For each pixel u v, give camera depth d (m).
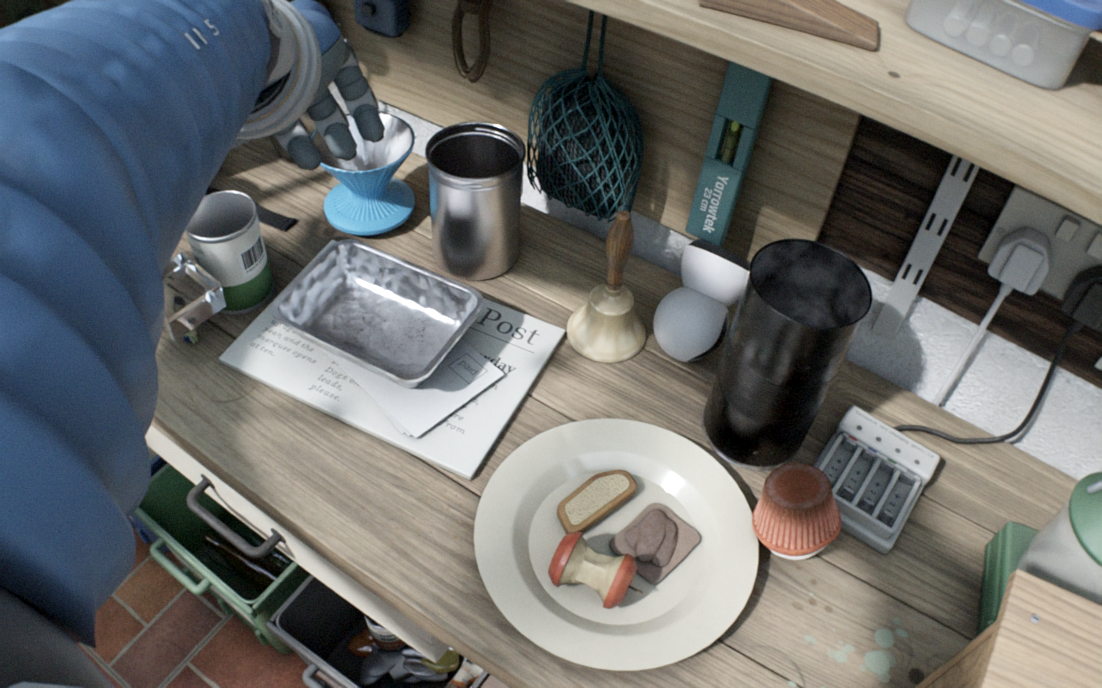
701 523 0.723
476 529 0.691
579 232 0.972
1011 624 0.455
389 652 1.426
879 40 0.476
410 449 0.756
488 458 0.764
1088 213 0.403
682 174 0.853
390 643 1.391
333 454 0.756
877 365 0.883
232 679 1.445
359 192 0.919
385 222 0.935
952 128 0.423
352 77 0.692
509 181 0.824
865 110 0.447
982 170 0.676
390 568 0.686
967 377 0.821
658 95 0.806
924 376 0.854
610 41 0.796
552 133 0.846
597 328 0.835
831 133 0.724
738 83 0.710
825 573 0.702
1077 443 0.784
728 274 0.792
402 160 0.882
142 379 0.145
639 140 0.808
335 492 0.730
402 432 0.764
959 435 0.808
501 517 0.706
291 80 0.462
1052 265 0.677
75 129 0.144
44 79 0.153
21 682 0.072
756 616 0.674
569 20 0.806
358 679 1.433
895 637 0.664
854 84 0.441
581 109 0.807
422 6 0.902
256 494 0.724
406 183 1.015
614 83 0.827
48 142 0.133
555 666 0.639
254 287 0.846
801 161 0.761
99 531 0.107
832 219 0.802
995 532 0.735
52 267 0.122
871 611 0.679
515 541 0.697
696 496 0.735
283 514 0.713
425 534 0.709
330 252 0.847
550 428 0.789
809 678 0.639
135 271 0.151
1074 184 0.399
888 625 0.671
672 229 0.931
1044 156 0.408
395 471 0.748
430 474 0.749
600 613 0.667
